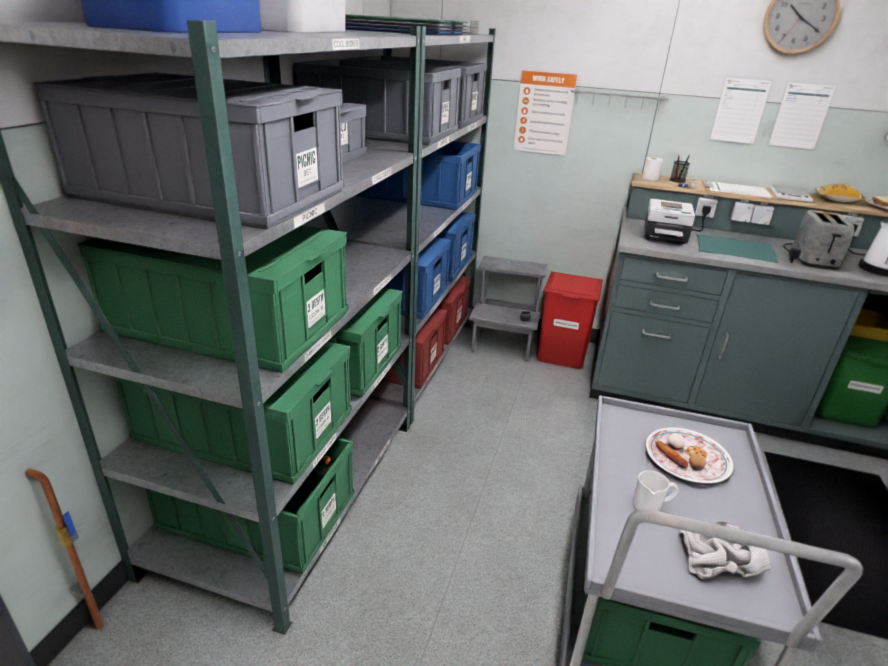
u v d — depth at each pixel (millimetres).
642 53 2908
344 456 2069
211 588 1876
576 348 3337
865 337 2895
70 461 1682
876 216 2713
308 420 1746
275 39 1235
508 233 3546
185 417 1741
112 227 1307
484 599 2011
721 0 2716
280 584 1760
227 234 1212
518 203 3444
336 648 1828
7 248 1387
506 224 3524
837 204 2778
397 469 2567
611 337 2898
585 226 3385
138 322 1617
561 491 2499
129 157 1372
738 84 2839
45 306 1490
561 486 2526
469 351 3520
